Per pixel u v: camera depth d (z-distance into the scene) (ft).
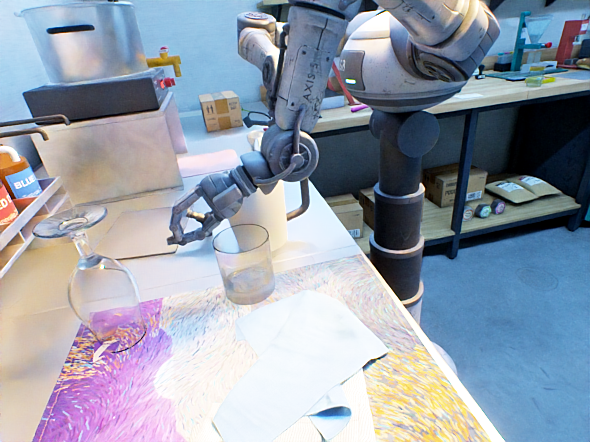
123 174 2.962
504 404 4.211
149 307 1.762
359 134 7.290
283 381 1.289
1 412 1.323
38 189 2.091
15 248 1.699
